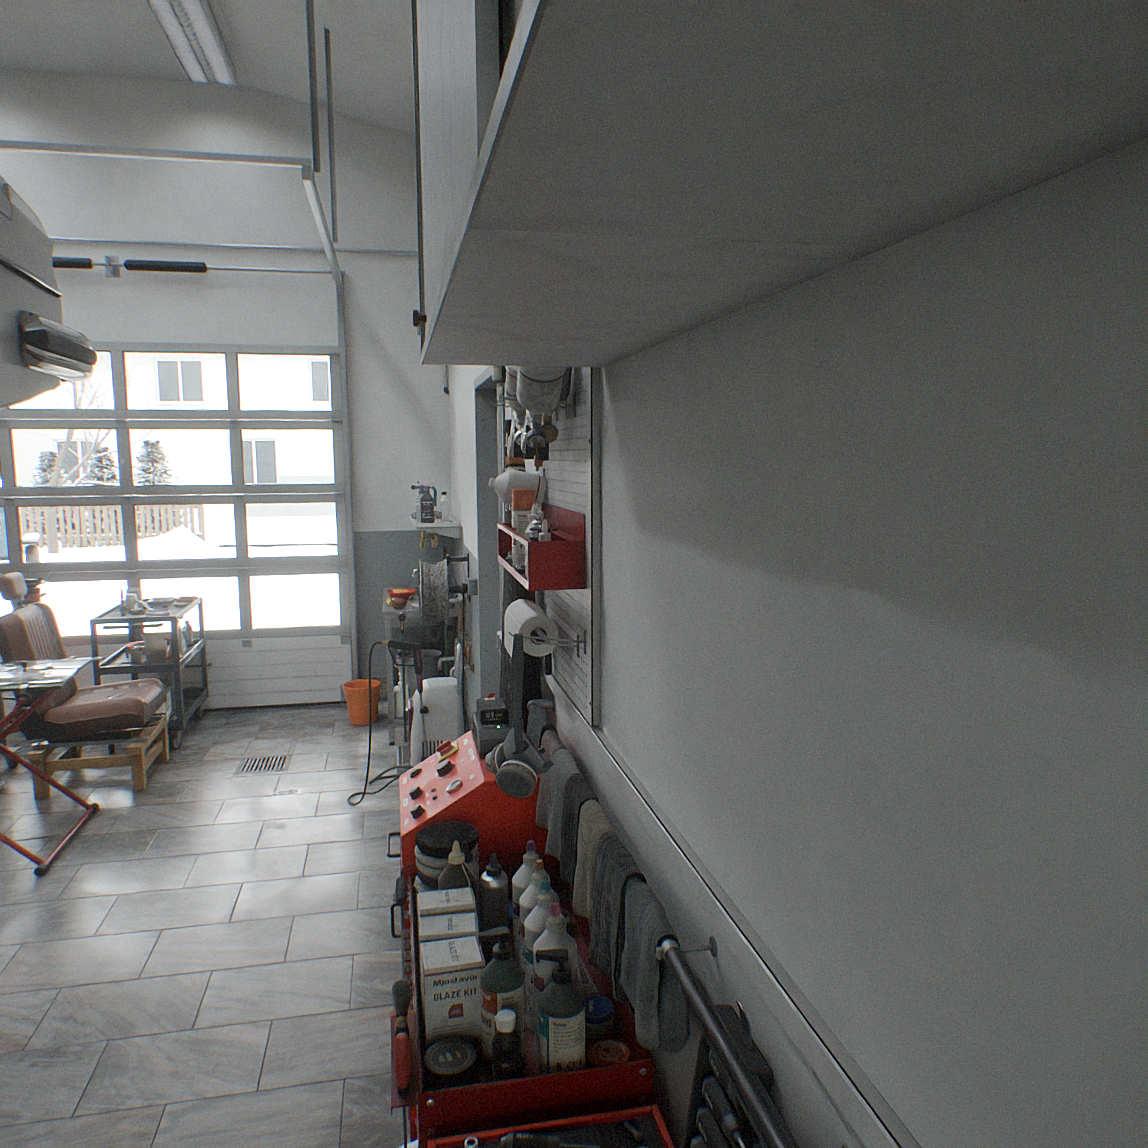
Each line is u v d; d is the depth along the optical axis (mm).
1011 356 634
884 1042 834
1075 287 574
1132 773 541
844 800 895
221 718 6376
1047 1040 621
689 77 429
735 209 661
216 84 5838
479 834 2258
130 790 5004
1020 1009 647
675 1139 1508
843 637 886
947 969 733
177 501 6296
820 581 930
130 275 6096
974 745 689
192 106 6037
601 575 1917
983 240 660
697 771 1336
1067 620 590
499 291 986
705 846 1311
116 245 6054
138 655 5839
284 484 6430
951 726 717
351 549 6531
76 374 2256
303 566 6529
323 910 3672
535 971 1636
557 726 2511
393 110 5960
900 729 790
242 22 5150
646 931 1321
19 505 6096
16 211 2003
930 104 464
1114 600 550
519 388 1883
